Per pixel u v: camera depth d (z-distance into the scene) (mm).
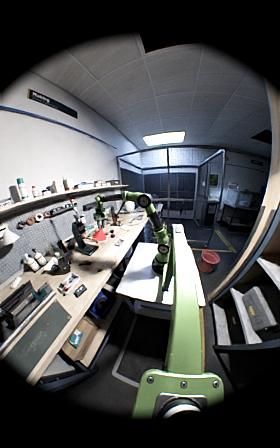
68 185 648
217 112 606
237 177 1913
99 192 1249
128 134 1589
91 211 1146
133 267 635
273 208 221
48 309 215
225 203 2370
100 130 956
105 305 714
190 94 449
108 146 1237
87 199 1052
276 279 151
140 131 1503
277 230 228
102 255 622
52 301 259
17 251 334
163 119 1078
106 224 1207
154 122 1183
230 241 1755
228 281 554
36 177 441
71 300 293
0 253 209
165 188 3054
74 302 287
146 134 1645
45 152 439
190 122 1053
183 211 3224
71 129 567
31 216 449
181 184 2793
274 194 203
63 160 638
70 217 842
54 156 534
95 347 351
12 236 251
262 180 1477
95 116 761
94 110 690
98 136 967
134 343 489
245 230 2068
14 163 238
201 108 642
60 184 586
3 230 241
